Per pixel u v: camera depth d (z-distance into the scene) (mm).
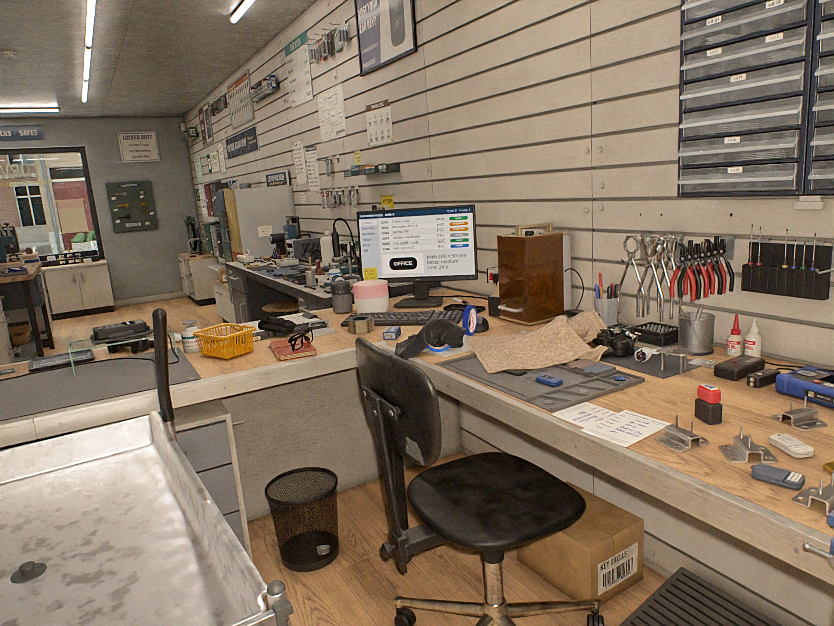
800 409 1126
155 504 1240
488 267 2497
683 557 1852
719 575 1745
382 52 2955
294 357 1810
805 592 1521
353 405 2610
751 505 862
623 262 1879
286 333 2075
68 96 5924
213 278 7522
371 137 3232
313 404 2514
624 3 1699
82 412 1498
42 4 3230
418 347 1738
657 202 1718
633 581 1901
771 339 1492
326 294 2654
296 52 3975
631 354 1583
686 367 1467
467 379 1505
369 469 2702
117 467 1428
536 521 1411
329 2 3410
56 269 7134
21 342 5085
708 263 1496
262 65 4701
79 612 921
